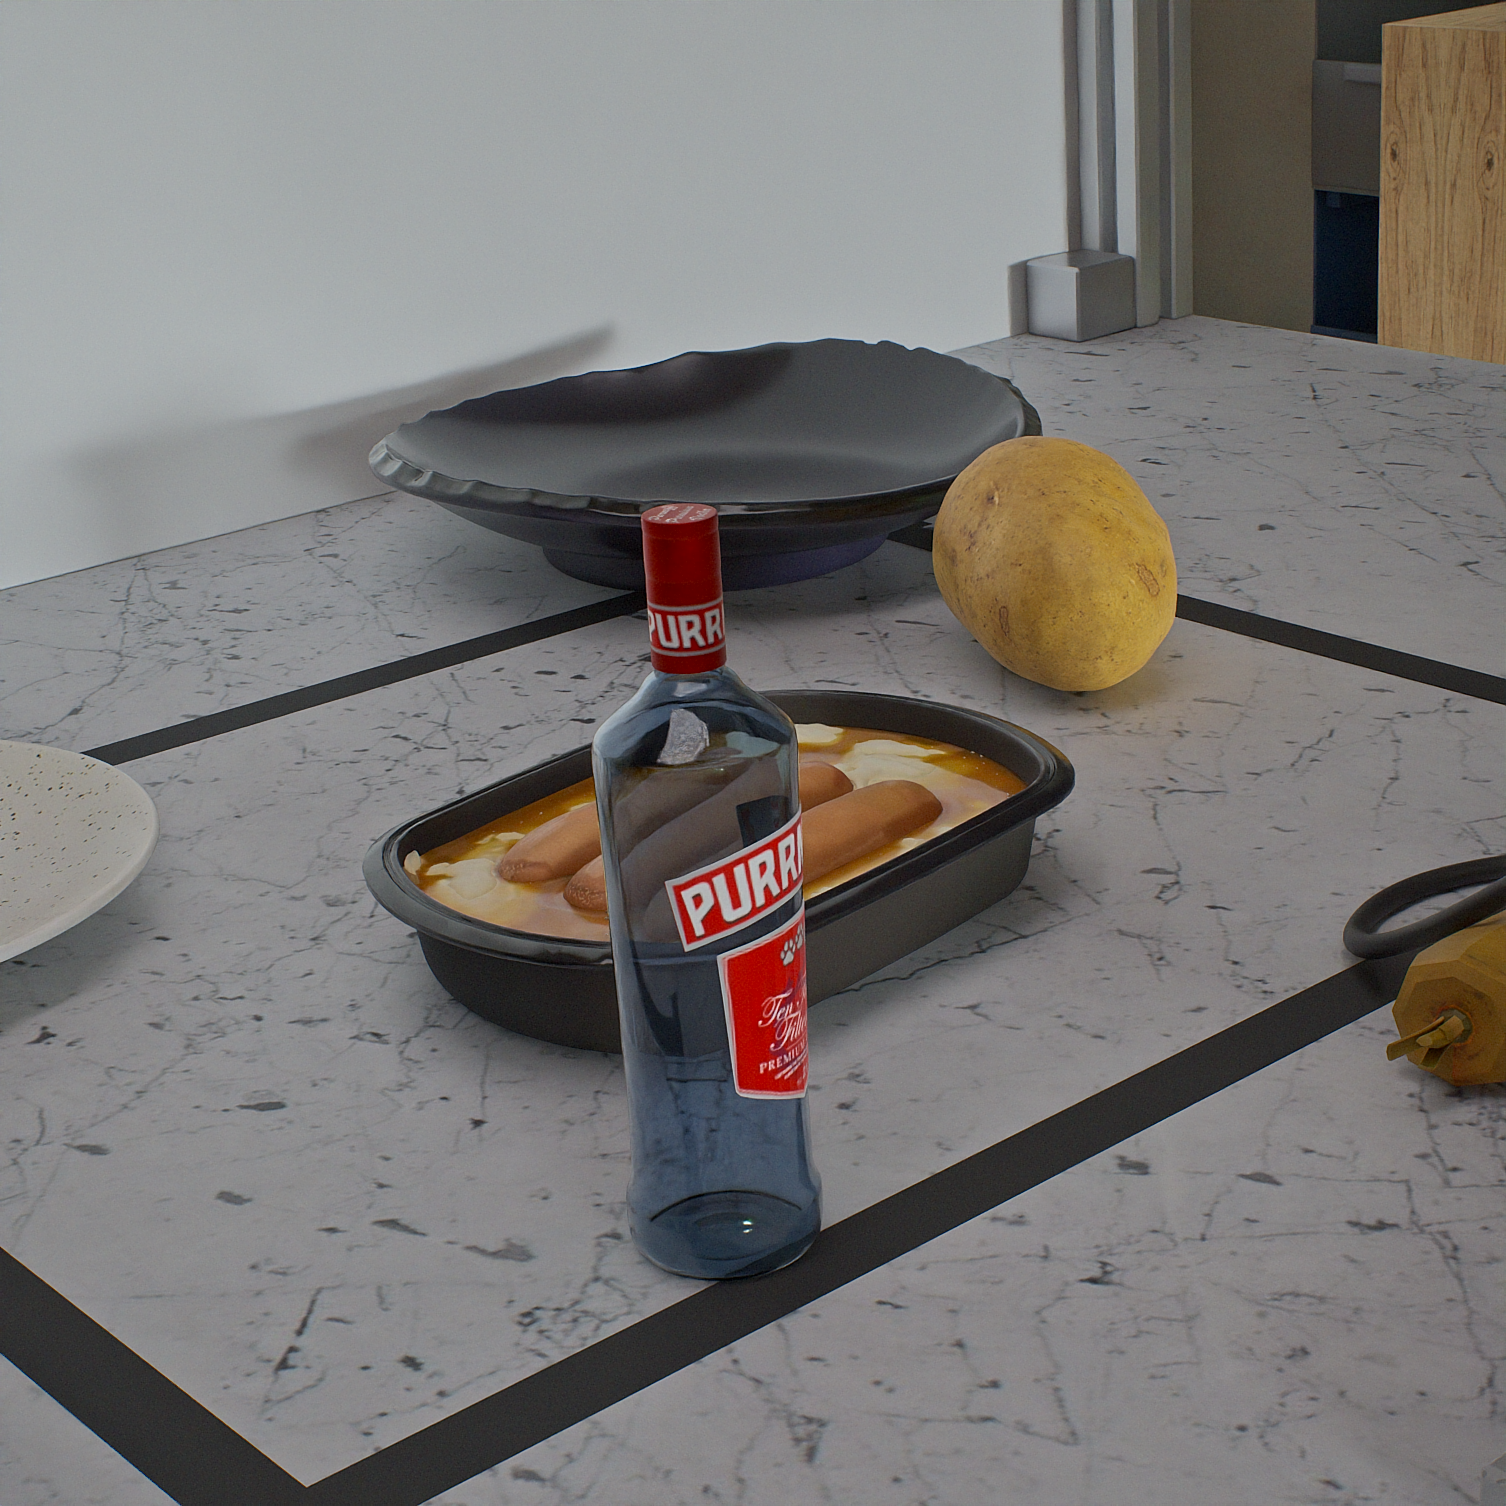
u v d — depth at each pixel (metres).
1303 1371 0.531
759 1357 0.546
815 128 1.275
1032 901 0.742
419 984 0.715
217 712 0.923
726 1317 0.560
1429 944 0.658
